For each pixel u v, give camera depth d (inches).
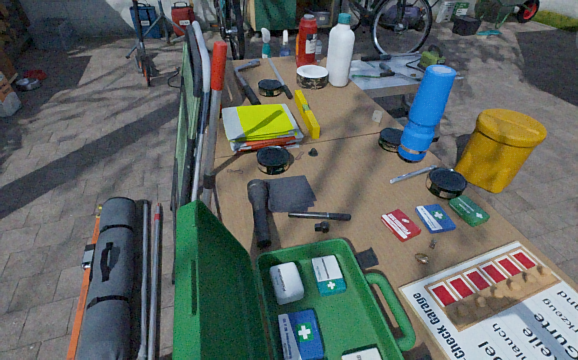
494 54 152.64
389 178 29.93
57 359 43.33
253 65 49.78
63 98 101.94
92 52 135.02
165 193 69.47
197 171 39.42
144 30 148.95
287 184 28.48
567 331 18.85
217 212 65.64
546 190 74.99
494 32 178.38
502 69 137.11
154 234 59.39
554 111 107.46
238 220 25.15
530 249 23.95
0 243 57.72
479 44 164.50
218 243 18.15
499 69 136.98
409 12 174.72
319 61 52.34
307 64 49.92
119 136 86.12
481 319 19.05
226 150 32.50
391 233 24.68
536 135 64.58
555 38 178.80
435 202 27.60
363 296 19.51
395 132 34.29
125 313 45.02
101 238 53.66
